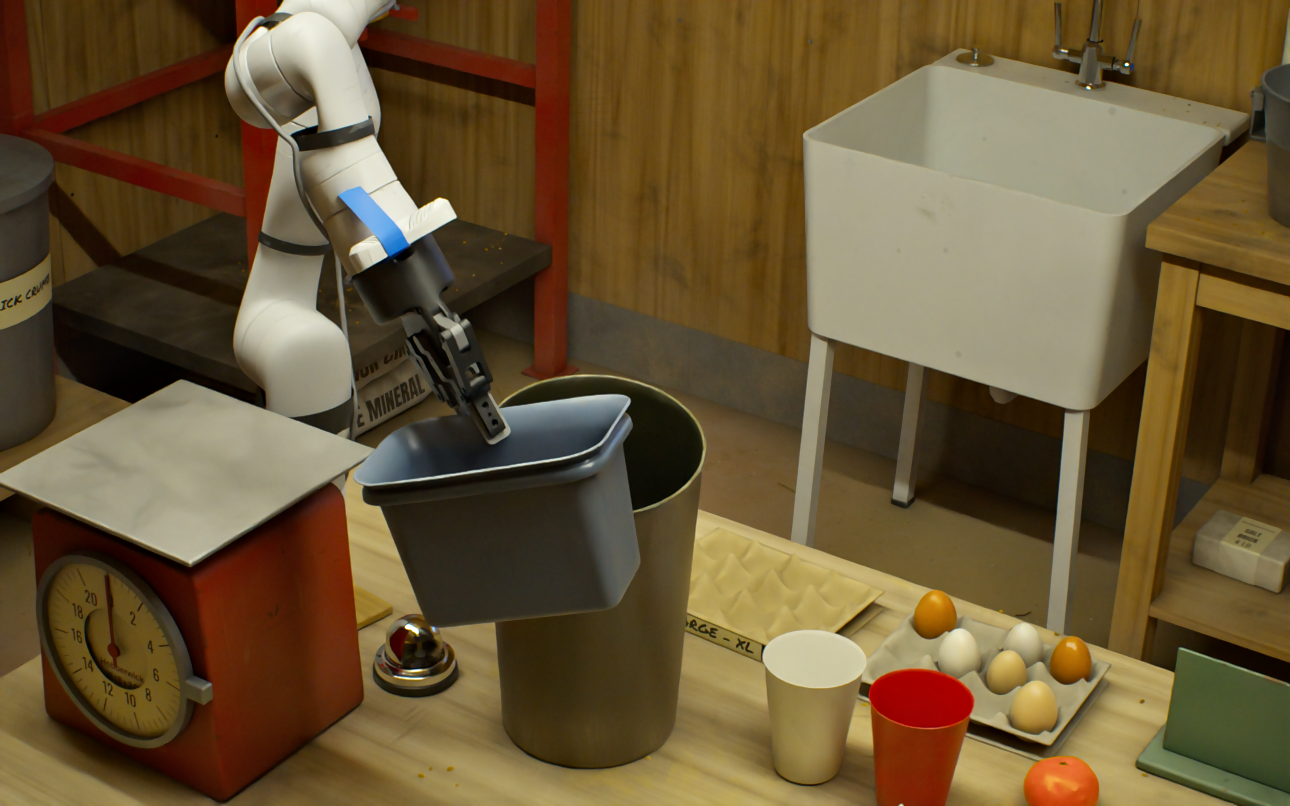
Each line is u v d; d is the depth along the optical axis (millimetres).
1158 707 2173
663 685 2048
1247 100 3720
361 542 2418
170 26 4455
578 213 4629
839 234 3566
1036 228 3355
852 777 2062
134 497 1949
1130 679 2217
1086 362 3410
